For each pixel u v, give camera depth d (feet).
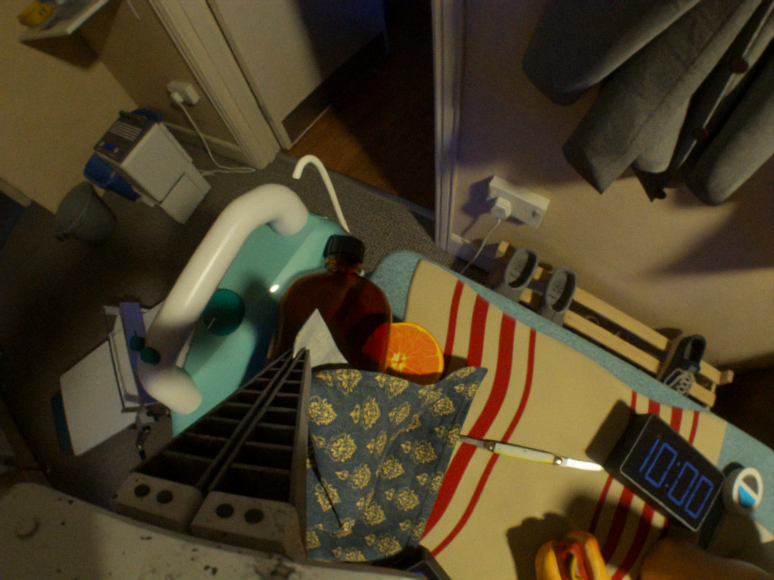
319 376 0.629
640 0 0.691
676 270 2.262
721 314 2.250
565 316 3.020
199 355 0.965
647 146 1.096
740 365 2.540
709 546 0.751
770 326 1.908
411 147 4.844
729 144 0.860
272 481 0.296
